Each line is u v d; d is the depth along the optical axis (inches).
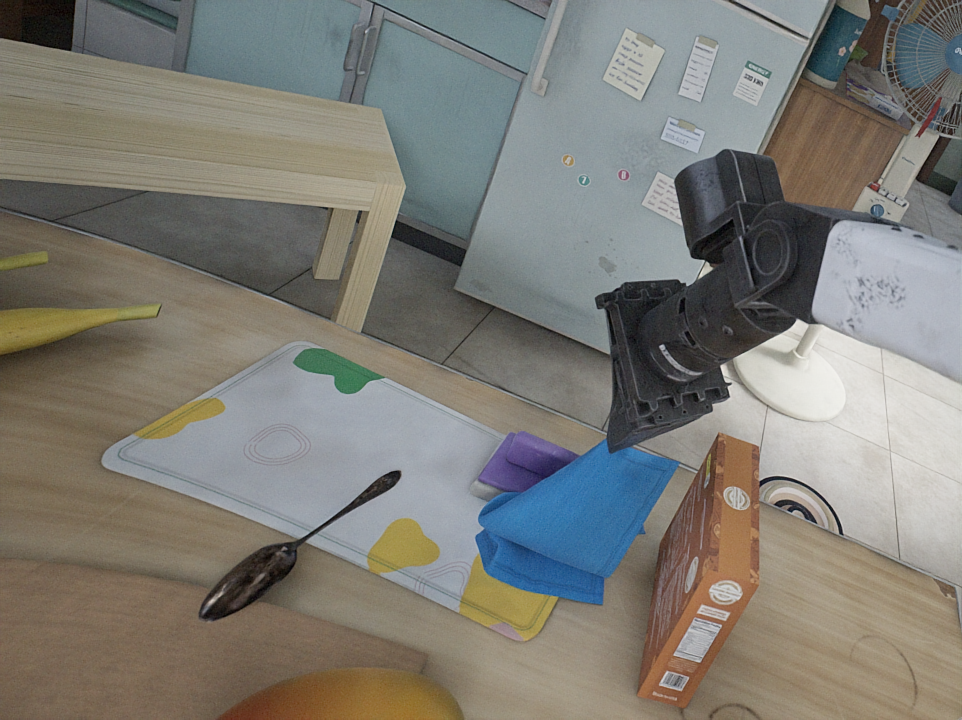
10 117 49.57
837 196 103.03
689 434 76.34
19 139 48.17
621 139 68.95
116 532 20.15
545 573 23.20
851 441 87.38
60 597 18.80
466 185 78.25
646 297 20.90
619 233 72.37
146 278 26.86
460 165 77.51
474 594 21.82
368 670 16.85
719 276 18.02
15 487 20.51
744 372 87.78
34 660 17.96
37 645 18.14
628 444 21.61
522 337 78.07
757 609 25.59
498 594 22.11
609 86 67.26
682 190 19.36
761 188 18.67
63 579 19.06
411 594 21.23
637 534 26.02
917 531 79.20
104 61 58.01
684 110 67.53
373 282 63.16
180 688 17.99
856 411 93.11
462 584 21.92
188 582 19.68
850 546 29.99
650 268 73.48
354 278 62.14
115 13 76.79
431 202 79.23
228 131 56.46
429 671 19.86
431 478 24.38
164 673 18.12
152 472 21.41
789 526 29.44
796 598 26.69
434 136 76.59
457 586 21.81
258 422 23.64
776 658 24.37
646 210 71.31
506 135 75.73
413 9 71.94
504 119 75.39
